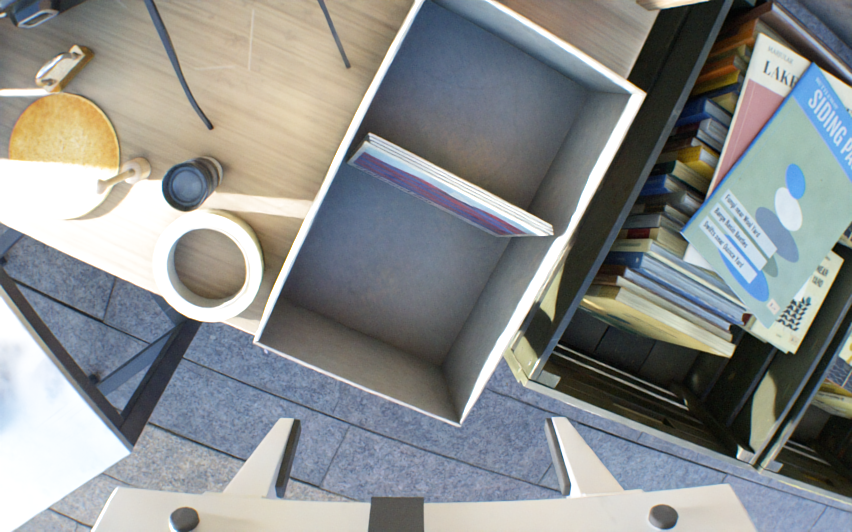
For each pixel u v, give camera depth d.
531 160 0.565
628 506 0.115
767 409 0.855
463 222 0.574
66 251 0.536
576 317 1.009
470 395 0.511
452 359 0.589
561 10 0.530
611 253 0.772
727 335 0.757
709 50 0.653
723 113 0.678
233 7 0.495
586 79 0.506
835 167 0.664
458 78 0.535
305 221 0.508
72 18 0.475
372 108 0.533
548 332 0.746
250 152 0.534
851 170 0.668
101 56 0.490
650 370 1.060
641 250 0.706
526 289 0.499
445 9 0.515
